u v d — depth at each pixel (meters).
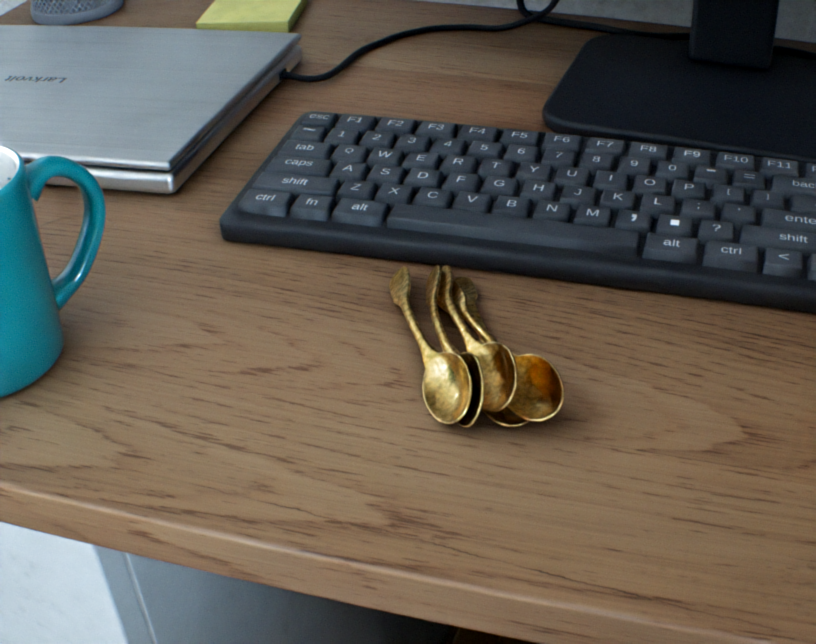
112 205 0.608
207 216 0.597
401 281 0.528
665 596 0.383
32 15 0.873
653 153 0.609
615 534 0.407
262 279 0.545
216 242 0.575
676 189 0.579
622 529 0.410
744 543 0.404
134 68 0.716
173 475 0.430
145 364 0.488
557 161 0.602
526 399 0.458
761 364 0.493
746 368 0.491
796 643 0.366
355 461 0.438
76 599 0.500
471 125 0.634
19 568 0.498
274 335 0.507
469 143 0.627
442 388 0.470
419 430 0.454
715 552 0.400
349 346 0.500
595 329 0.513
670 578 0.390
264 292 0.536
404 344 0.502
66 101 0.673
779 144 0.653
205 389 0.474
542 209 0.562
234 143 0.672
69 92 0.685
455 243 0.549
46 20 0.862
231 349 0.498
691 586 0.387
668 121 0.675
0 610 0.528
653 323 0.518
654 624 0.375
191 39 0.759
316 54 0.796
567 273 0.541
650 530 0.409
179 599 0.557
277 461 0.437
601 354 0.498
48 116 0.654
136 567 0.507
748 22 0.730
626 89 0.715
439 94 0.734
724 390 0.477
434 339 0.505
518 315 0.522
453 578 0.389
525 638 0.396
